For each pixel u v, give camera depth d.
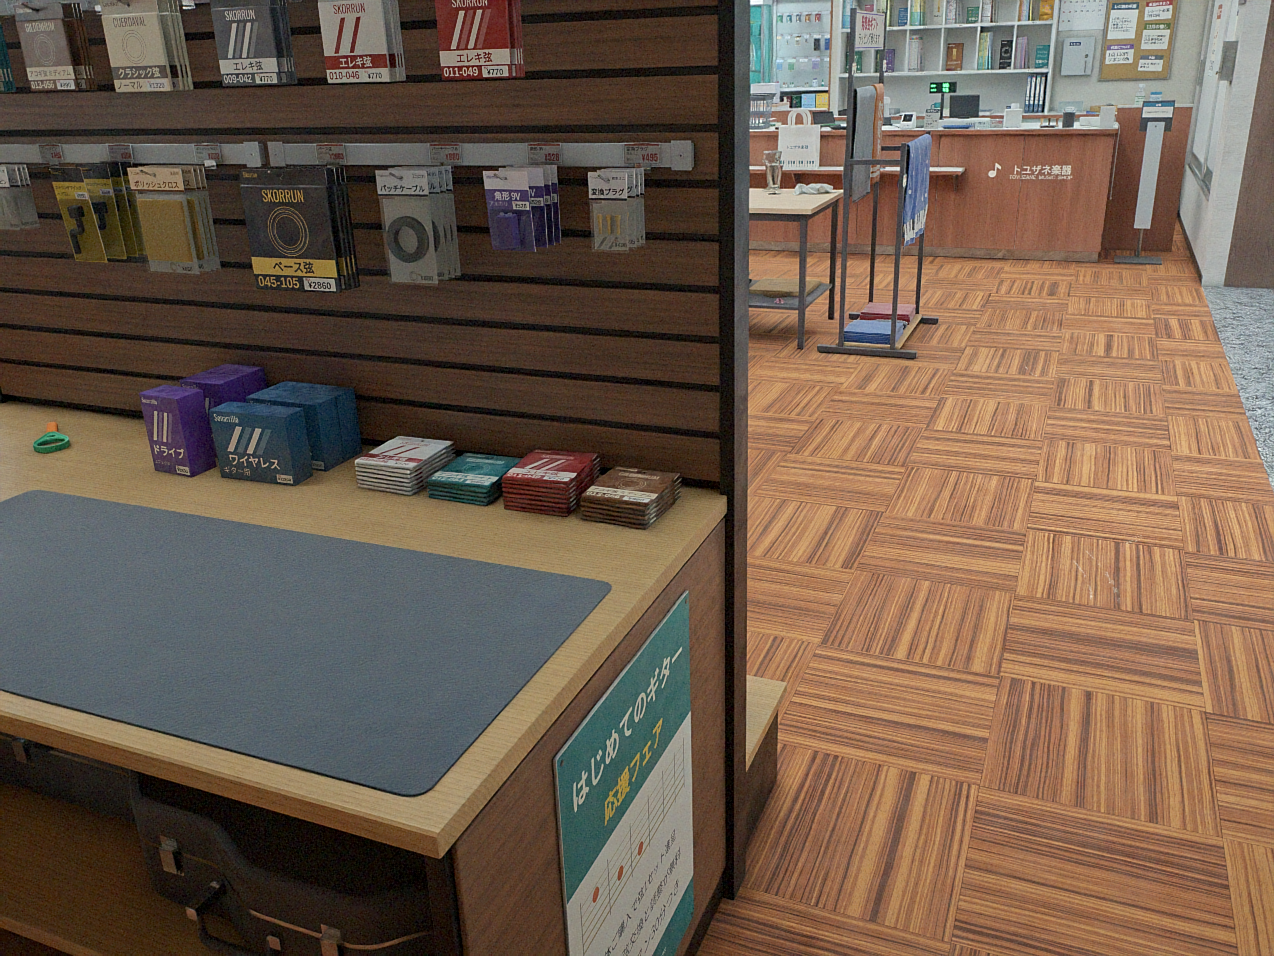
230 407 1.761
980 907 1.902
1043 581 3.048
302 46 1.671
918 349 5.437
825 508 3.584
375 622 1.303
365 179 1.725
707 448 1.640
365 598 1.363
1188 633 2.756
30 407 2.213
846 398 4.710
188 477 1.800
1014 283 6.866
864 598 2.987
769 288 5.783
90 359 2.102
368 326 1.810
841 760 2.309
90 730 1.113
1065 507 3.528
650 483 1.596
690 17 1.425
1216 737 2.342
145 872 1.440
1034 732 2.381
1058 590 2.995
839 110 9.763
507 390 1.746
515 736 1.079
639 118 1.500
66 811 1.565
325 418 1.785
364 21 1.459
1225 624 2.792
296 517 1.624
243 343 1.932
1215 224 6.479
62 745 1.127
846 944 1.833
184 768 1.057
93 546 1.541
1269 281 6.472
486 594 1.363
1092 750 2.313
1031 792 2.190
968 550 3.251
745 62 1.461
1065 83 9.257
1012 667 2.632
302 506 1.665
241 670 1.209
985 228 7.610
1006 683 2.567
